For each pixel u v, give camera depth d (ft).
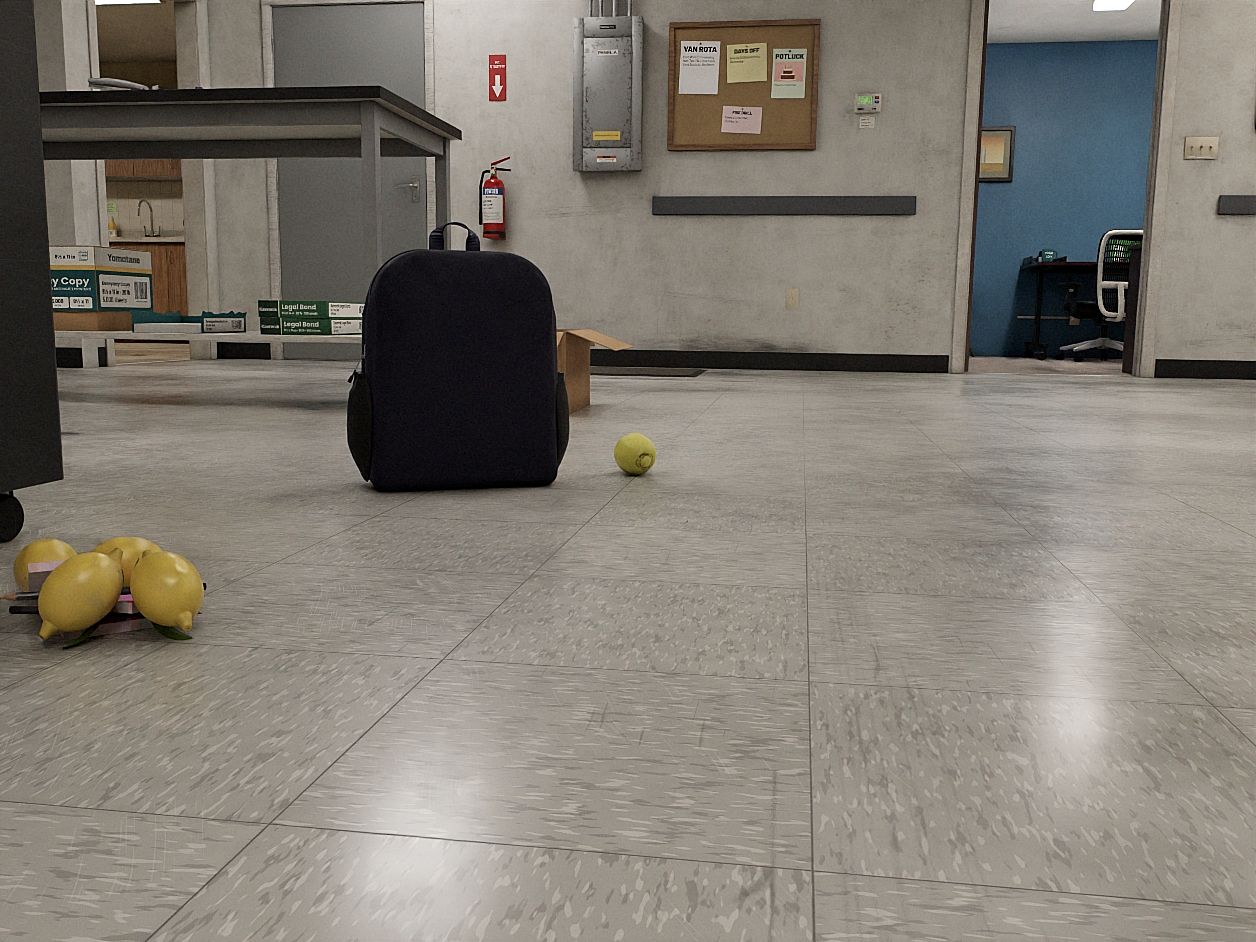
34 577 3.243
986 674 2.931
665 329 20.399
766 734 2.487
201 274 21.123
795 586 3.867
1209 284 18.892
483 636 3.215
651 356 20.497
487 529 4.818
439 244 6.005
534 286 5.845
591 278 20.470
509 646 3.122
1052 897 1.799
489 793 2.161
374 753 2.350
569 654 3.055
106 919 1.696
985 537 4.791
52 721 2.507
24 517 4.950
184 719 2.531
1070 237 28.974
